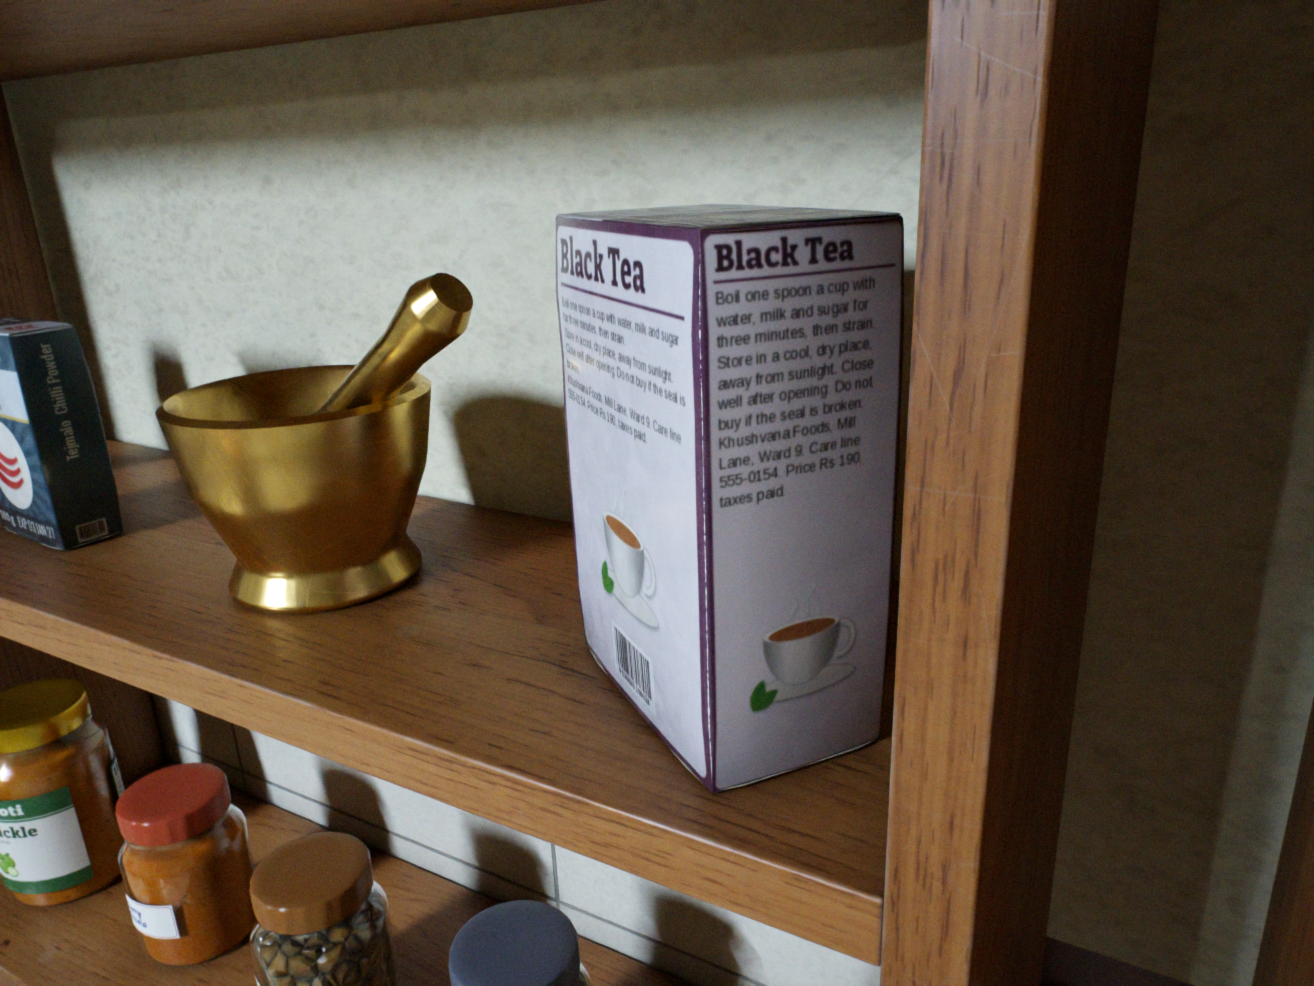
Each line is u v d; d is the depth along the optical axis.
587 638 0.363
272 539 0.390
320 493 0.380
